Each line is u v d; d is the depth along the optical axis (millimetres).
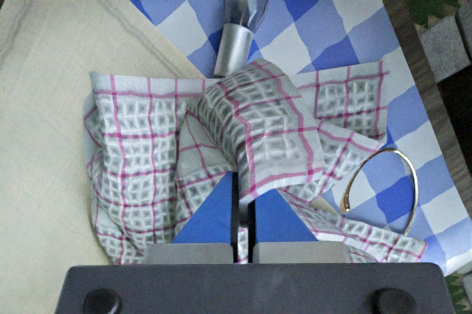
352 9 162
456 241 194
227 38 156
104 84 135
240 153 95
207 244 77
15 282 228
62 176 200
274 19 165
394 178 187
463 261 204
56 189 203
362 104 173
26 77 180
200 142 155
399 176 187
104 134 147
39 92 184
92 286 56
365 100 172
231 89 115
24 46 170
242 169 93
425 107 175
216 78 171
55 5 160
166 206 183
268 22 166
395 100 174
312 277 52
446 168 183
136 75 178
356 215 196
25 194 206
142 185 165
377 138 170
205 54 173
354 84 170
